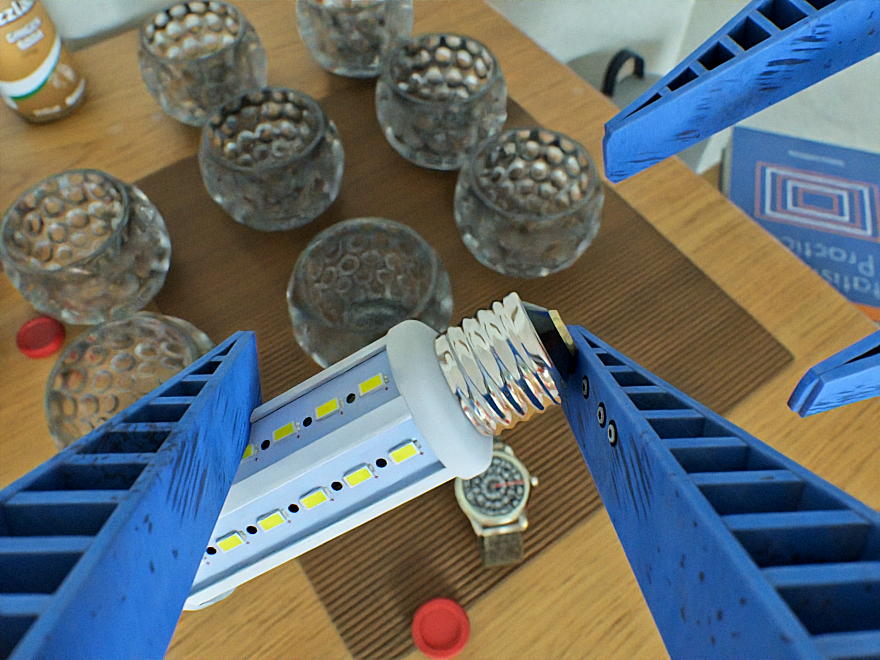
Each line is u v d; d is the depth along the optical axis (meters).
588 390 0.133
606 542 0.374
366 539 0.372
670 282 0.465
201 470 0.110
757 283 0.468
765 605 0.067
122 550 0.080
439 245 0.482
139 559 0.084
